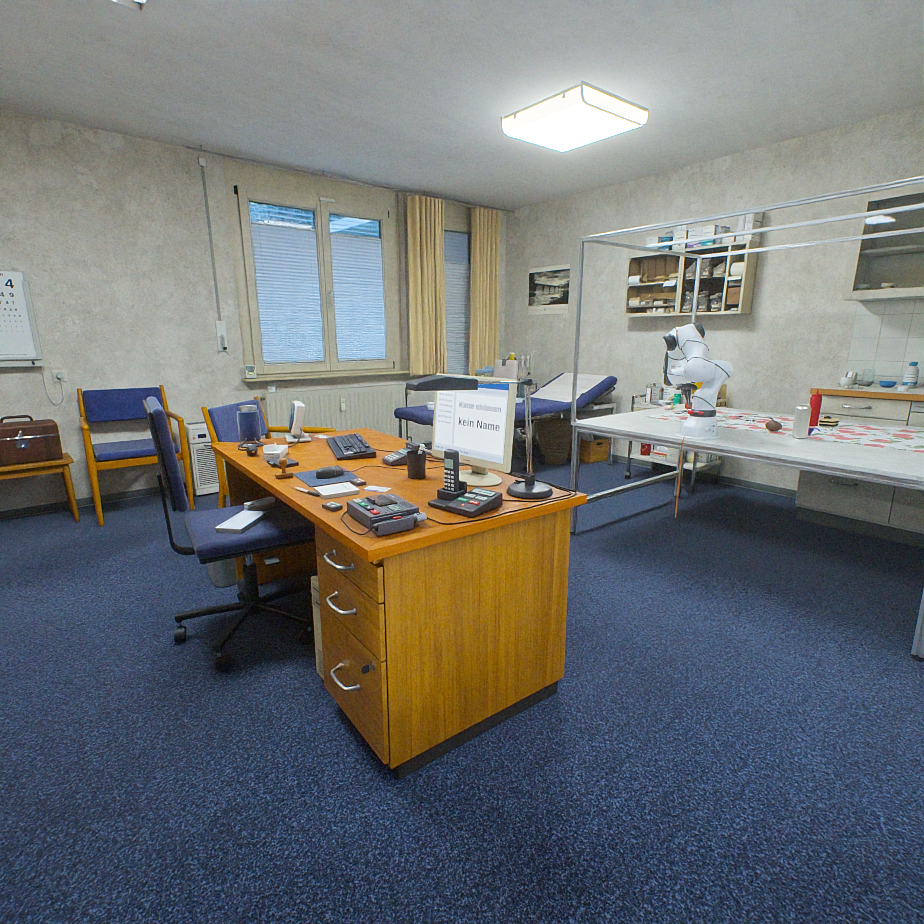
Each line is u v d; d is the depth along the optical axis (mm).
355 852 1384
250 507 2350
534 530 1731
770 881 1324
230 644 2283
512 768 1637
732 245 4195
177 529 3602
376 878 1321
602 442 5411
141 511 3963
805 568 3012
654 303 4754
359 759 1673
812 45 2687
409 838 1419
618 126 3377
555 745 1727
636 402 5203
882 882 1332
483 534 1603
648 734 1776
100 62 2850
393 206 5349
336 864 1355
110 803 1539
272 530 2148
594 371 5521
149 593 2732
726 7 2358
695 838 1425
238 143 3988
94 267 3882
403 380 5651
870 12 2436
